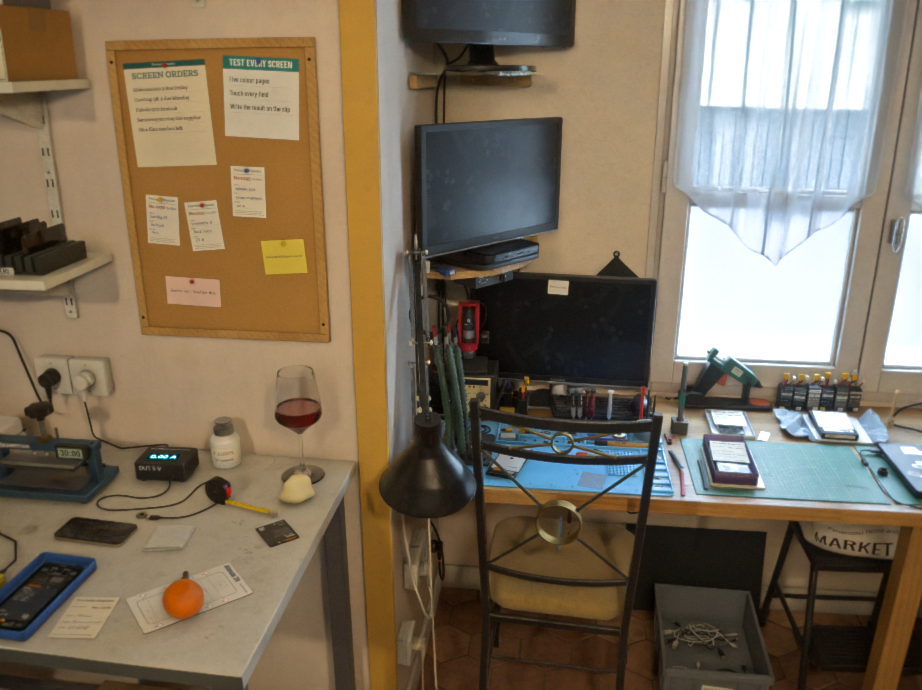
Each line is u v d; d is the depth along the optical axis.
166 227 1.606
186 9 1.467
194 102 1.514
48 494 1.539
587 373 2.285
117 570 1.340
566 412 2.217
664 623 2.518
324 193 1.555
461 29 1.790
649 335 2.213
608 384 2.283
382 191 1.608
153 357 1.723
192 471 1.655
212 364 1.711
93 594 1.276
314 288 1.612
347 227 1.572
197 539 1.433
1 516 1.495
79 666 1.141
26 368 1.746
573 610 1.905
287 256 1.595
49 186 1.606
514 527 2.203
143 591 1.286
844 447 2.068
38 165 1.607
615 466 1.964
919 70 1.997
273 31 1.463
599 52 2.102
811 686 2.262
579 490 1.860
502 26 1.877
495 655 2.180
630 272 2.277
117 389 1.762
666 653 2.386
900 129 2.051
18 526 1.463
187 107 1.518
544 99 2.162
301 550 1.405
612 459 1.656
